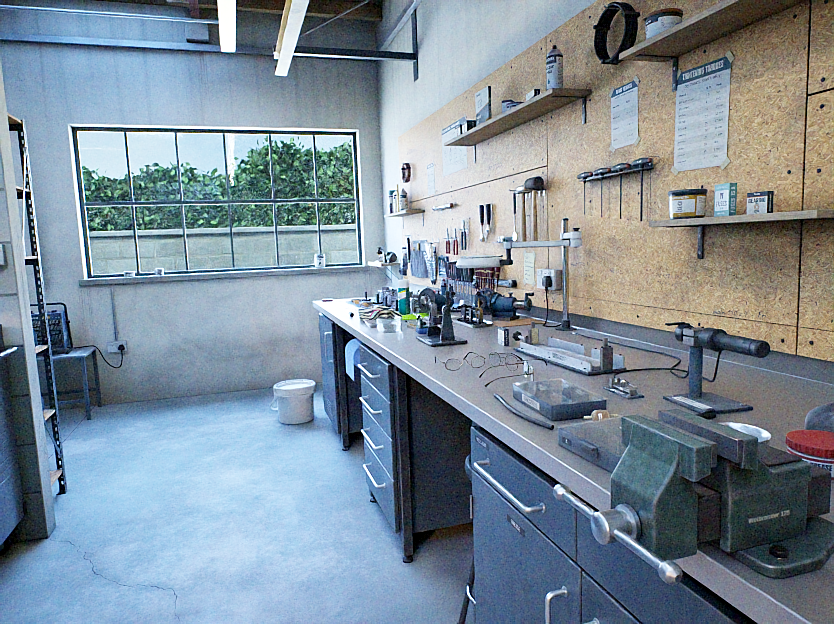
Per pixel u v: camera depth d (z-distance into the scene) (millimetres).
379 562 2383
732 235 1664
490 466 1391
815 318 1442
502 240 3015
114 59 4813
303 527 2706
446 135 3752
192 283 5171
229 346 5320
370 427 2710
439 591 2170
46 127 4721
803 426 1138
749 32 1563
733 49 1615
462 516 2466
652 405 1316
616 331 2234
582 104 2306
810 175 1428
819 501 728
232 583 2273
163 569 2393
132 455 3761
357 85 5415
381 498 2591
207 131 5188
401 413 2294
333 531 2657
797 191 1464
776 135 1508
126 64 4842
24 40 4576
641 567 871
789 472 686
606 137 2181
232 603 2145
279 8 4875
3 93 2554
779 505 687
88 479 3386
